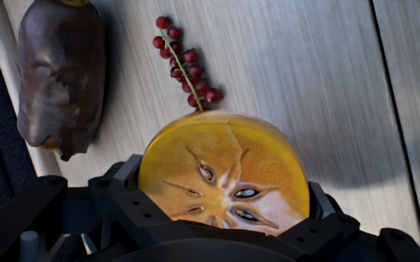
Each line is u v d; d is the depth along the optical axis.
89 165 0.383
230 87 0.237
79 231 0.152
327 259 0.133
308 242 0.122
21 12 0.389
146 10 0.268
